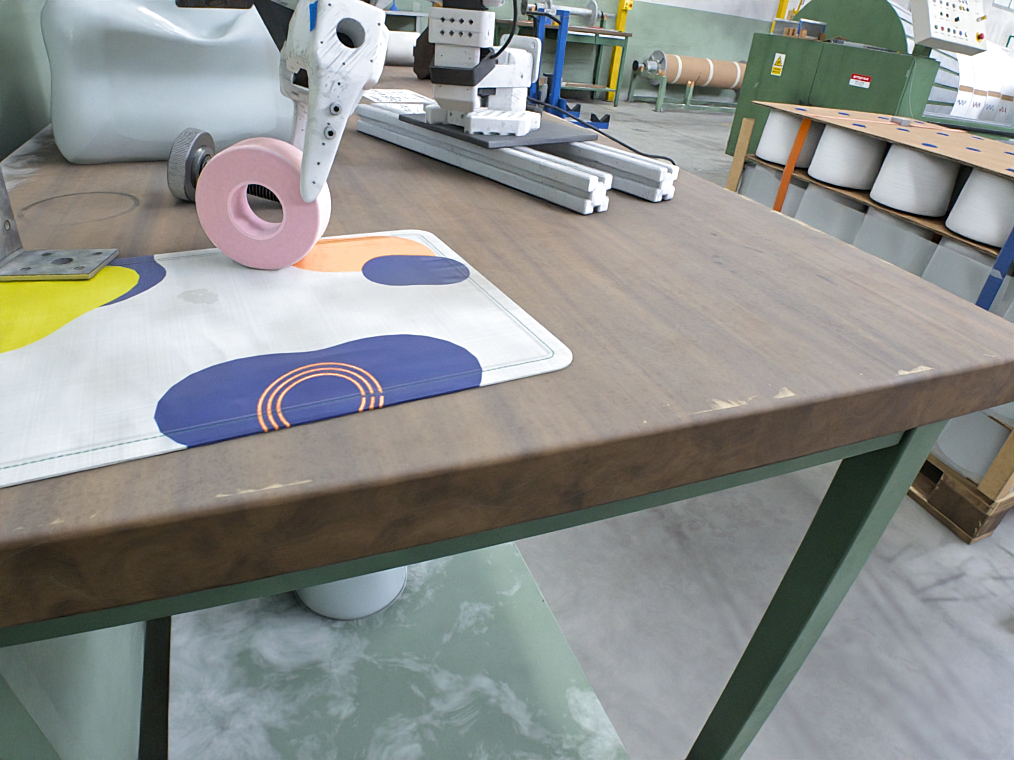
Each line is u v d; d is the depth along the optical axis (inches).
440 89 20.90
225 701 29.38
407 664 32.27
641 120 276.38
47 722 18.64
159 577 7.67
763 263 17.08
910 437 15.91
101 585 7.39
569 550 51.84
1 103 21.46
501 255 15.63
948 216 55.94
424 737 28.98
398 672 31.82
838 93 156.91
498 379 10.43
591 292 14.12
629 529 54.56
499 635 34.35
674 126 270.89
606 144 30.48
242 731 28.21
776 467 14.33
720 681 42.23
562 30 170.46
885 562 53.29
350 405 9.41
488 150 21.66
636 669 42.64
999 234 50.90
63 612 7.39
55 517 6.97
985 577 52.36
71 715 20.73
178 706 28.82
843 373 11.88
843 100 155.88
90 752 21.73
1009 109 180.03
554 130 24.11
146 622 33.80
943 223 57.96
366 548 8.77
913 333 13.95
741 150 76.91
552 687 31.87
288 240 13.07
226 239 13.05
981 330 14.58
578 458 9.42
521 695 31.34
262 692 30.03
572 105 298.32
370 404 9.48
